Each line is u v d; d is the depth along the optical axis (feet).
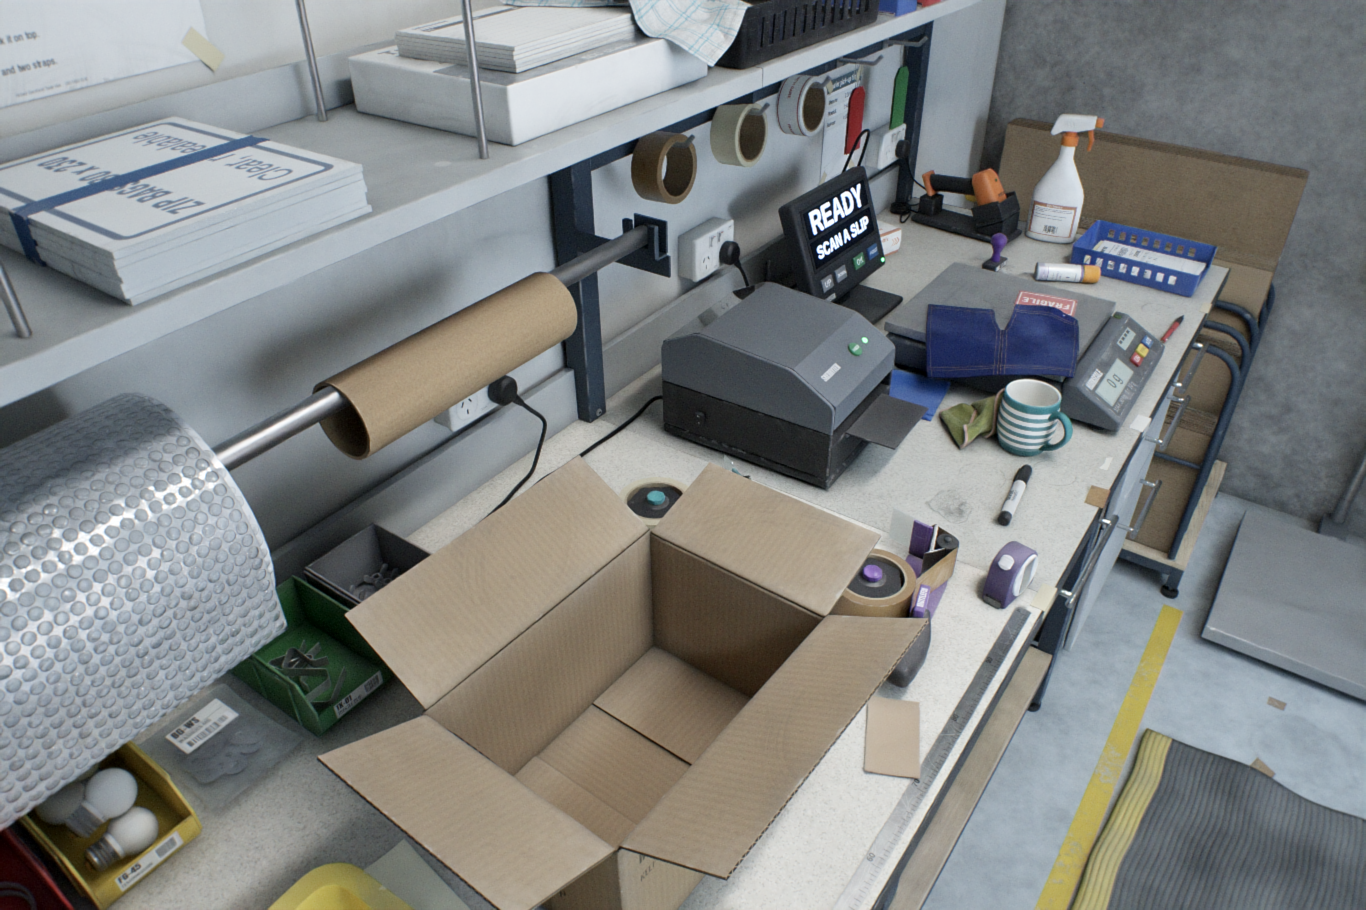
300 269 2.150
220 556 2.387
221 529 2.381
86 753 2.889
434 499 4.236
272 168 2.223
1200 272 6.010
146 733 3.296
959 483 4.468
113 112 2.513
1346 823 6.186
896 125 6.462
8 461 2.239
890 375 4.702
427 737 2.545
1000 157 8.967
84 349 1.806
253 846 2.940
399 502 4.060
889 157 6.960
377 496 3.942
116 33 2.602
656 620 3.525
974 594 3.856
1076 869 6.030
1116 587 8.176
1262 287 7.346
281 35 3.014
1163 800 6.381
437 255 3.881
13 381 1.716
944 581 3.885
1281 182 7.291
